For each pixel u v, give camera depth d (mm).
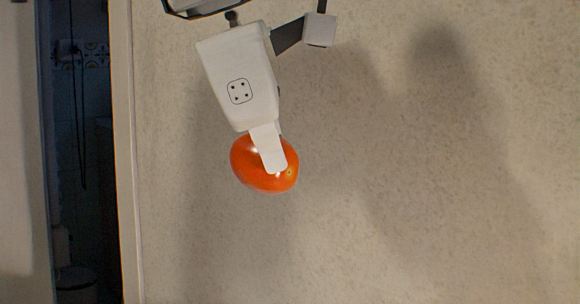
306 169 1005
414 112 849
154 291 1380
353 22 909
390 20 863
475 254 801
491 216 780
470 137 792
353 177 937
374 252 921
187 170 1241
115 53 1378
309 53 977
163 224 1325
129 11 1335
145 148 1347
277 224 1067
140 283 1403
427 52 825
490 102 767
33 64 2293
